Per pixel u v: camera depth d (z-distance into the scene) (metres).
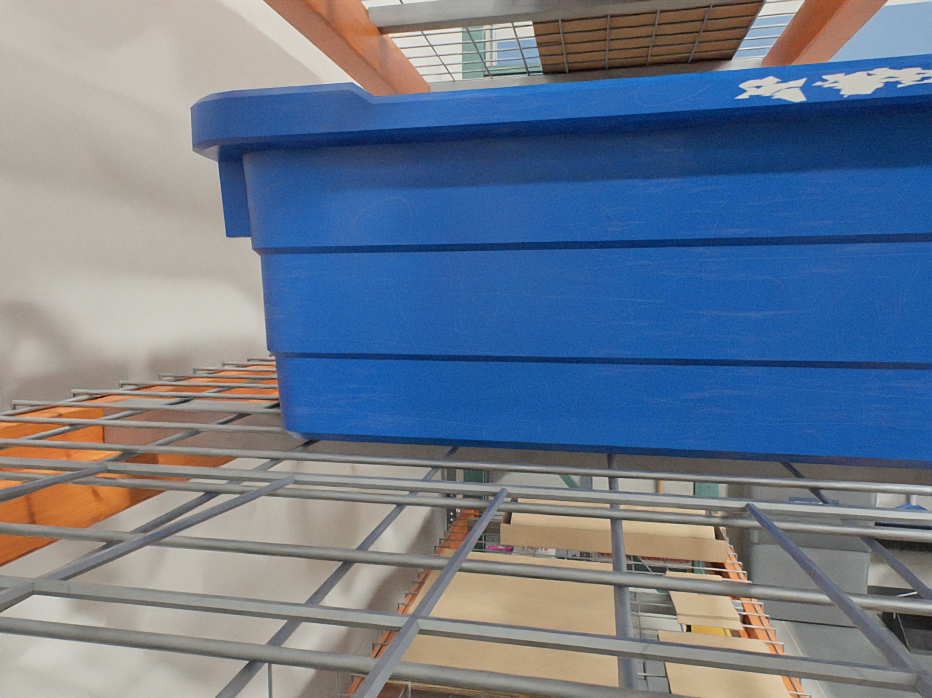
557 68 1.662
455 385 0.381
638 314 0.350
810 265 0.330
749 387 0.347
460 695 1.349
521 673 1.347
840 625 2.924
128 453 0.405
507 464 0.353
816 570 0.187
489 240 0.358
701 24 1.399
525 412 0.374
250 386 0.666
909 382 0.331
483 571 0.224
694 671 1.349
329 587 0.220
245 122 0.353
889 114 0.310
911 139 0.310
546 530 2.043
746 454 0.354
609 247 0.349
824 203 0.321
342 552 0.235
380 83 1.346
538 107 0.320
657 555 1.978
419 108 0.333
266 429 0.452
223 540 0.246
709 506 0.273
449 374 0.380
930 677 0.127
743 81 0.300
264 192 0.382
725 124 0.325
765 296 0.336
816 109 0.300
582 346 0.358
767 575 2.960
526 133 0.339
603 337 0.355
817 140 0.318
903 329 0.325
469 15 1.239
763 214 0.328
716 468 0.499
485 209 0.356
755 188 0.327
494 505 0.258
